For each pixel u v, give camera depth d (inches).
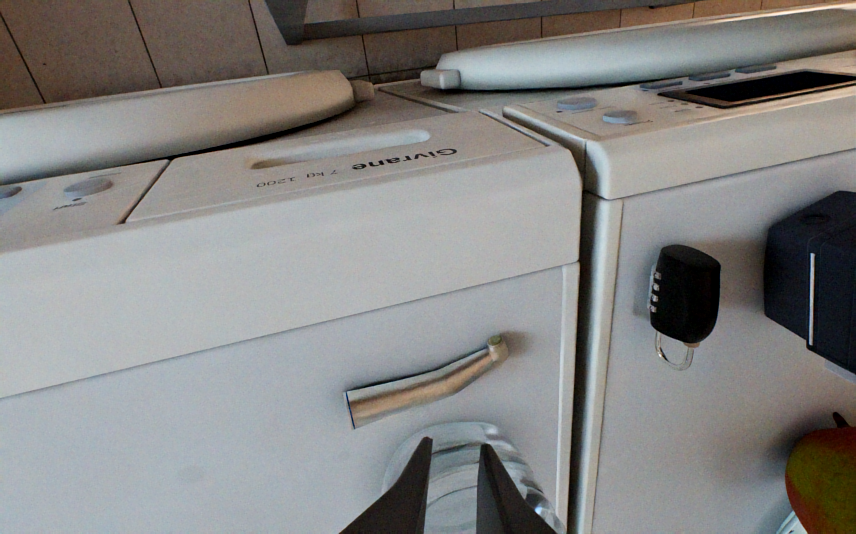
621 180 8.31
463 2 36.28
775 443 14.12
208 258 6.89
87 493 8.17
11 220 7.74
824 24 14.32
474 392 9.65
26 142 10.75
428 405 9.46
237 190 7.97
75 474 7.93
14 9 29.41
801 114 9.00
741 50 14.27
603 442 11.68
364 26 30.57
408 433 9.66
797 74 11.34
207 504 9.04
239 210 7.15
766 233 9.89
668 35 14.55
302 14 14.29
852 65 11.92
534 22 38.42
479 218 7.83
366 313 8.12
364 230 7.36
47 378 7.04
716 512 15.12
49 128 10.89
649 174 8.42
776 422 13.57
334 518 10.22
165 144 11.91
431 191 7.62
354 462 9.61
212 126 12.50
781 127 8.81
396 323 8.33
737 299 10.60
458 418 9.87
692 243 9.43
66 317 6.71
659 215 8.86
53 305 6.59
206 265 6.93
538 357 9.70
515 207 7.92
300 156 10.20
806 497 12.73
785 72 11.76
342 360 8.37
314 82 15.67
